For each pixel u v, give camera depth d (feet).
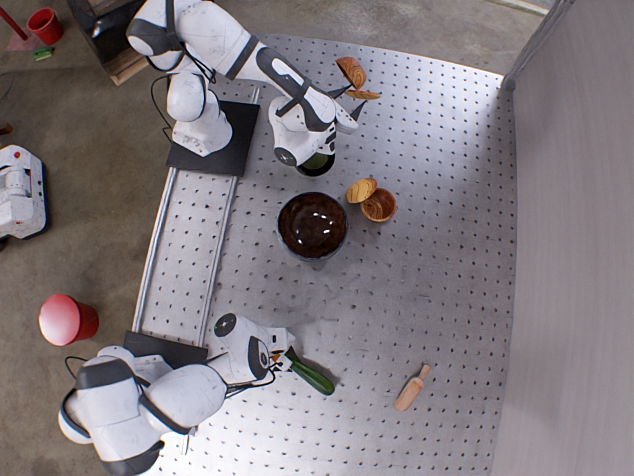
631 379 2.185
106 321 6.959
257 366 2.975
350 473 3.809
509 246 4.485
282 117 3.134
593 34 3.056
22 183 6.487
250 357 2.982
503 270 4.411
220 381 2.384
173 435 3.844
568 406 2.836
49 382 6.581
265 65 2.625
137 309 4.107
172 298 4.219
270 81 2.732
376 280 4.342
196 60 3.197
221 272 4.310
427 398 4.034
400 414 3.986
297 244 4.330
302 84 2.826
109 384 1.857
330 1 9.003
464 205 4.602
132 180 7.676
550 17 3.698
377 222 4.506
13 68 8.405
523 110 4.669
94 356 6.778
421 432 3.938
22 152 6.749
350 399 4.017
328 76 4.975
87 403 1.808
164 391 1.981
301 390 4.027
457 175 4.686
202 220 4.455
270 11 8.863
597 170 3.011
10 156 6.454
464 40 8.854
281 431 3.909
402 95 4.941
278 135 3.225
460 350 4.172
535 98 4.338
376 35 8.756
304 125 3.060
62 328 5.986
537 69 4.293
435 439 3.919
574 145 3.426
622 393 2.237
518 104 4.832
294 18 8.817
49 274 7.126
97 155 7.798
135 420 1.882
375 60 5.069
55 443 6.273
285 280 4.312
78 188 7.602
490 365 4.134
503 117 4.930
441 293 4.326
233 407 3.955
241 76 2.720
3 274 7.069
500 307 4.301
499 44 8.895
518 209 4.579
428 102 4.958
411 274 4.370
